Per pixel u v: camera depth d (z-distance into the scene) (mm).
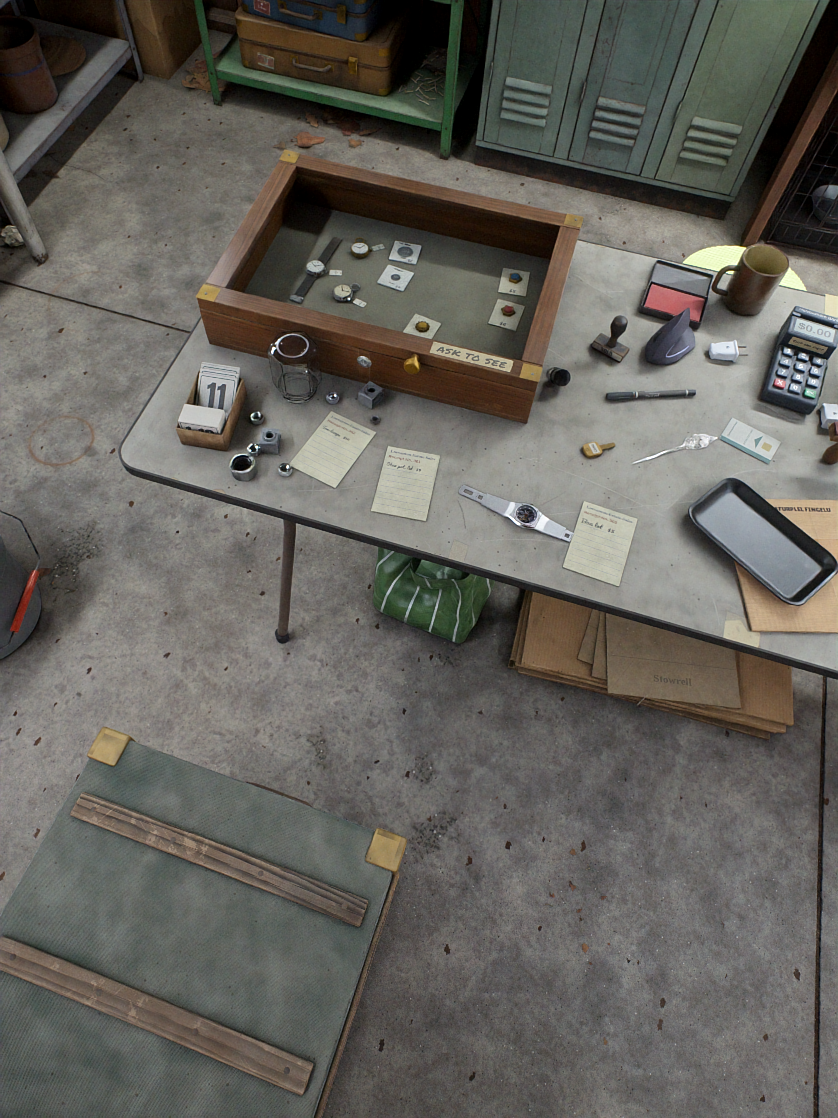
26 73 2448
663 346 1268
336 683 1767
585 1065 1428
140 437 1181
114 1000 1005
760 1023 1475
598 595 1081
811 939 1551
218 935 1052
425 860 1588
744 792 1687
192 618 1832
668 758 1716
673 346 1280
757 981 1509
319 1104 1034
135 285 2372
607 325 1346
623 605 1075
